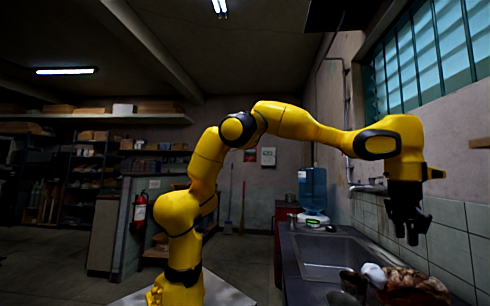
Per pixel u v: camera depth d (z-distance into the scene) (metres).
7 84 3.285
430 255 0.634
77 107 4.151
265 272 2.077
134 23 1.861
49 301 1.526
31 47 2.488
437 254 0.608
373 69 1.195
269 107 0.526
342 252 0.999
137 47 2.057
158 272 2.006
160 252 2.096
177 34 2.157
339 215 1.504
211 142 0.565
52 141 4.094
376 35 1.090
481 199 0.494
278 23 1.949
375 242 0.957
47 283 1.756
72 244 2.645
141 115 3.379
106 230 1.937
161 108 3.369
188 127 3.778
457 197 0.557
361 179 1.150
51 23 2.054
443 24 0.769
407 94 0.975
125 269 1.871
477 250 0.491
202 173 0.568
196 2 1.737
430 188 0.652
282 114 0.511
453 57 0.708
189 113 3.822
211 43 2.291
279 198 3.372
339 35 1.581
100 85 3.581
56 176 3.513
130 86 3.581
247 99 3.724
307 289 0.550
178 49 2.427
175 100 3.902
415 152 0.440
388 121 0.464
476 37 0.620
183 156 3.678
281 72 2.900
